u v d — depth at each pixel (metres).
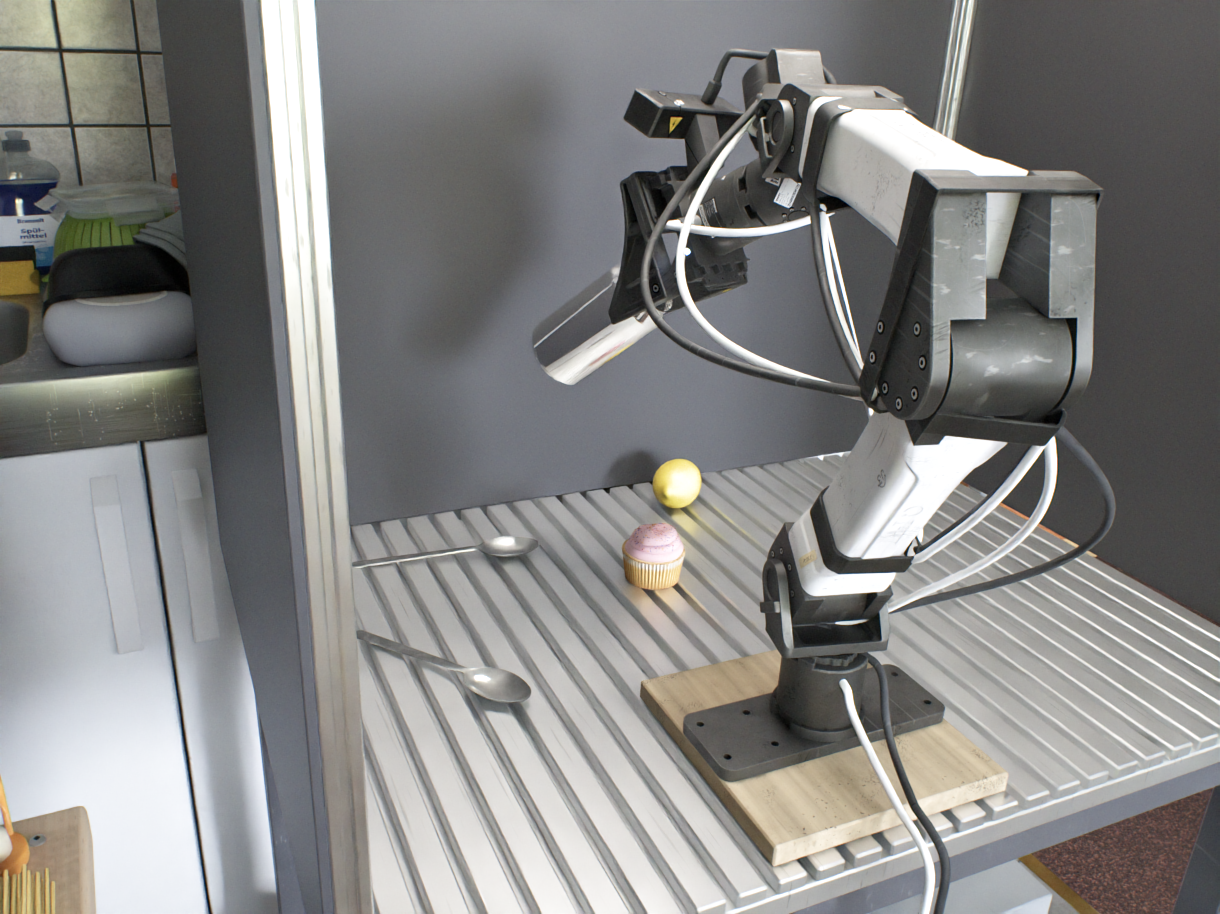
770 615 0.763
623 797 0.737
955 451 0.574
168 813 1.255
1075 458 1.122
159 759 1.223
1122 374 1.055
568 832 0.702
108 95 1.487
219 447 0.841
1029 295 0.536
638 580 1.009
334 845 0.512
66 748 1.168
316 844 0.508
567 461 1.191
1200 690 0.888
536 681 0.882
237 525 0.755
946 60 1.193
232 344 0.585
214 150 0.532
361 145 0.970
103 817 1.219
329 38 0.925
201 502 1.097
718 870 0.679
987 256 0.555
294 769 0.567
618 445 1.211
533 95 1.019
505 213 1.051
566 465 1.192
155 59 1.496
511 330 1.102
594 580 1.022
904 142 0.588
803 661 0.746
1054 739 0.817
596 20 1.017
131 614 1.109
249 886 1.346
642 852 0.688
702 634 0.939
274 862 1.186
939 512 1.203
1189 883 1.000
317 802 0.498
